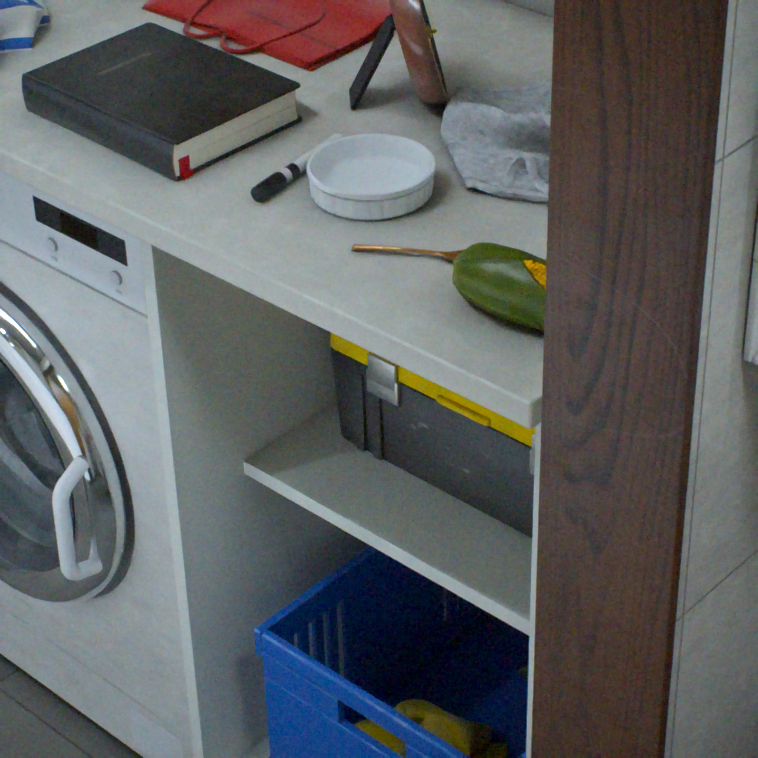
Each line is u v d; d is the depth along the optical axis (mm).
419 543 2001
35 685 2591
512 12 2198
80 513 2176
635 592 1466
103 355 2084
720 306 1335
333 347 2087
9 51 2158
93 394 2153
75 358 2130
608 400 1396
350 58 2111
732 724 1640
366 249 1757
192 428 2046
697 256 1276
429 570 1973
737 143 1266
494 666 2446
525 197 1825
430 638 2439
